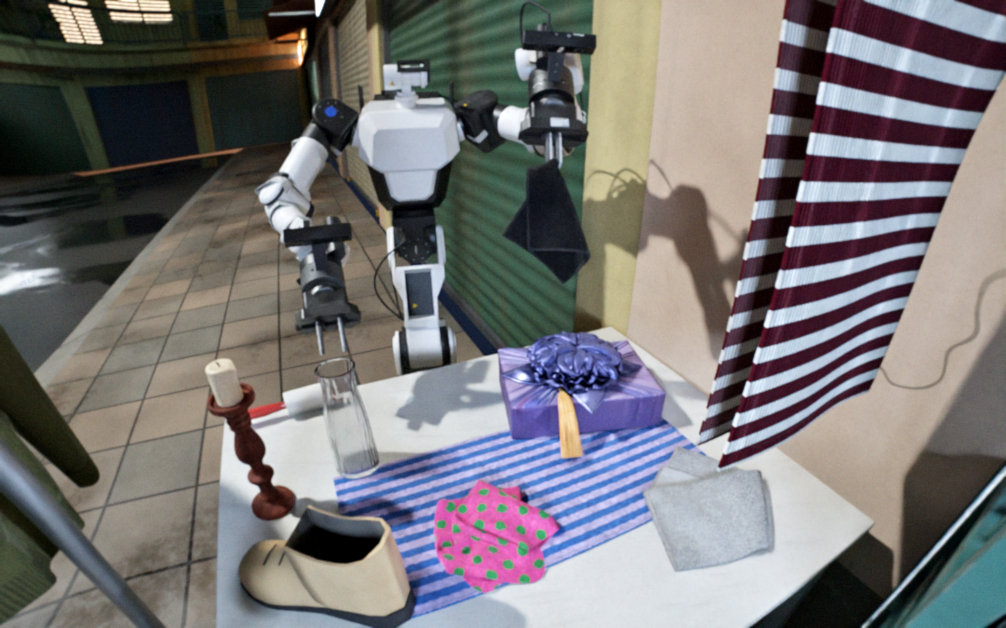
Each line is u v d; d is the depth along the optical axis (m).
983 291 0.534
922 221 0.410
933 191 0.394
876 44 0.260
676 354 1.183
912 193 0.375
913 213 0.394
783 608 0.801
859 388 0.517
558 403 0.840
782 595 0.563
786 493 0.734
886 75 0.278
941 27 0.283
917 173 0.363
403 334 1.434
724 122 0.887
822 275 0.346
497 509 0.679
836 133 0.281
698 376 1.123
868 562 0.749
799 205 0.297
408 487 0.758
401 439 0.871
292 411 0.900
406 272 1.423
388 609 0.510
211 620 1.160
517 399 0.859
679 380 1.054
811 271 0.336
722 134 0.900
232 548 0.621
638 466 0.805
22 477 0.490
